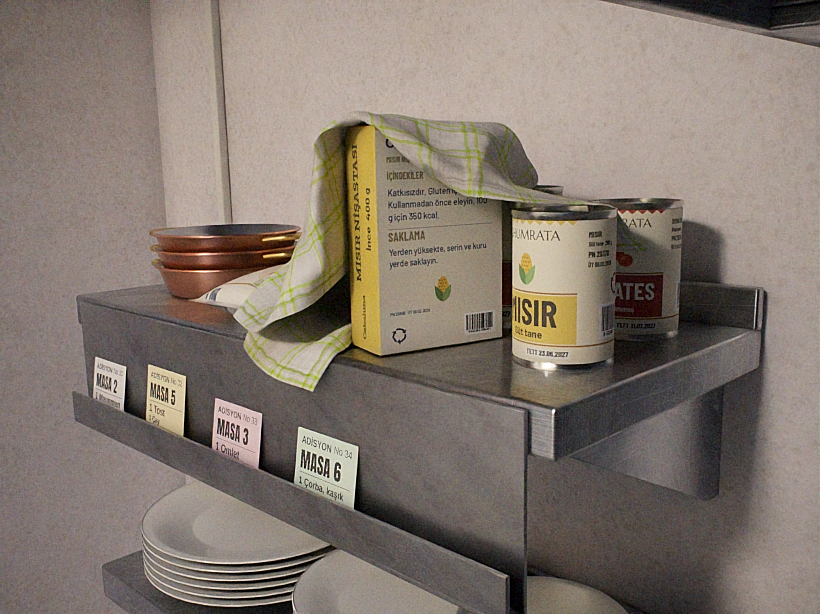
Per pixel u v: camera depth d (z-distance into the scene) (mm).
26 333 1224
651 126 733
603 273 552
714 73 686
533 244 551
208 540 928
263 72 1120
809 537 687
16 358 1218
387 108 963
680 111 712
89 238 1275
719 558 747
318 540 905
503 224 688
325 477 632
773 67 653
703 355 609
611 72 753
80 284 1274
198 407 765
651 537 794
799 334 668
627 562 818
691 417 674
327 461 630
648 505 791
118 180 1298
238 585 857
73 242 1259
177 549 881
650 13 718
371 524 579
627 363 577
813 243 651
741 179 683
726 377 642
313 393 636
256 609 886
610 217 551
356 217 616
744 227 687
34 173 1207
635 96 739
